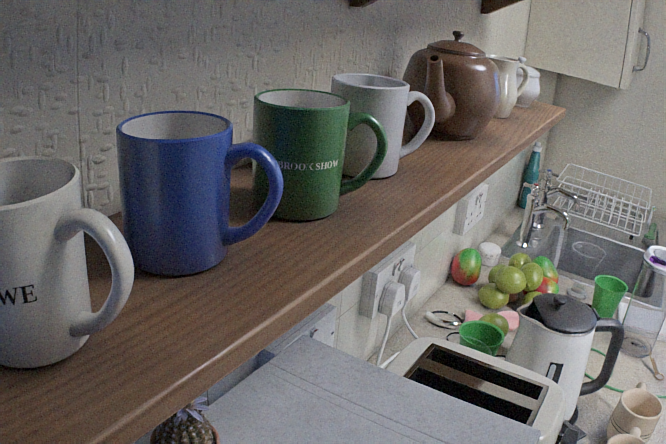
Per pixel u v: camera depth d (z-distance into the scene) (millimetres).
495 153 729
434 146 728
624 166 1993
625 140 1960
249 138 599
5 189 296
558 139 2107
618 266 1716
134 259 381
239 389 593
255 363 731
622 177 2010
